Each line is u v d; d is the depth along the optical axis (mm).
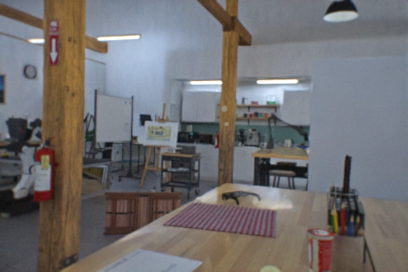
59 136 2863
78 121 2986
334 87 2343
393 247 1207
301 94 7968
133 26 10130
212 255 1054
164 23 9785
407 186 2204
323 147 2369
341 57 7371
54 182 2884
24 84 7814
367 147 2277
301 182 7696
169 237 1204
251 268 972
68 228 2934
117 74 10336
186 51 8590
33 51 8013
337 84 2336
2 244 3883
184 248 1104
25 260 3461
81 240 4041
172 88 8840
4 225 4555
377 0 7952
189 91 8928
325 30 8322
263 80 8247
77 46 2941
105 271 923
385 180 2245
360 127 2290
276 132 8493
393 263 1064
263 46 7930
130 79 10186
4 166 7192
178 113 8927
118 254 1041
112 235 4234
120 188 7173
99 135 6778
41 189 2755
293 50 7703
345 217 1094
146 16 9979
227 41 7513
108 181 5879
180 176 8711
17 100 7661
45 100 2907
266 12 8797
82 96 3018
